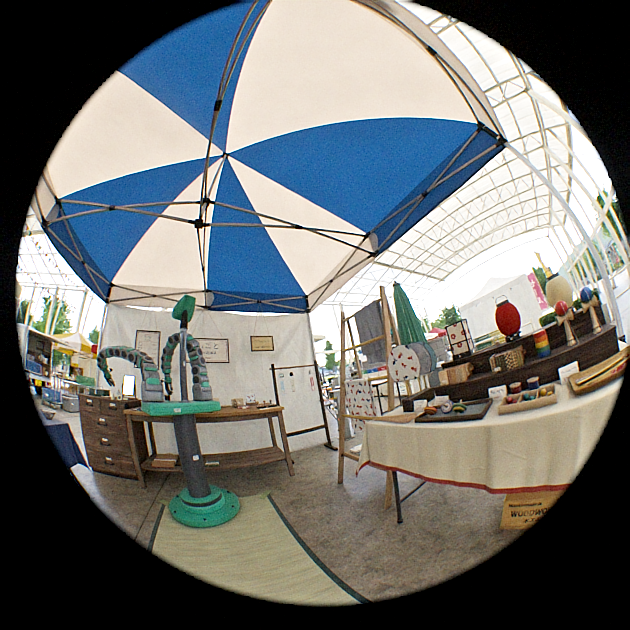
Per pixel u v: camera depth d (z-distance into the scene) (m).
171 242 1.704
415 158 1.157
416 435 0.587
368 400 1.261
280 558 0.345
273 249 2.351
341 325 1.810
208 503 0.645
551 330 0.442
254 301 2.620
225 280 2.361
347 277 2.194
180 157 1.121
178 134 0.918
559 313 0.381
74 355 4.307
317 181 1.503
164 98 0.554
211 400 1.202
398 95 0.731
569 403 0.186
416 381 4.056
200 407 1.035
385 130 1.039
